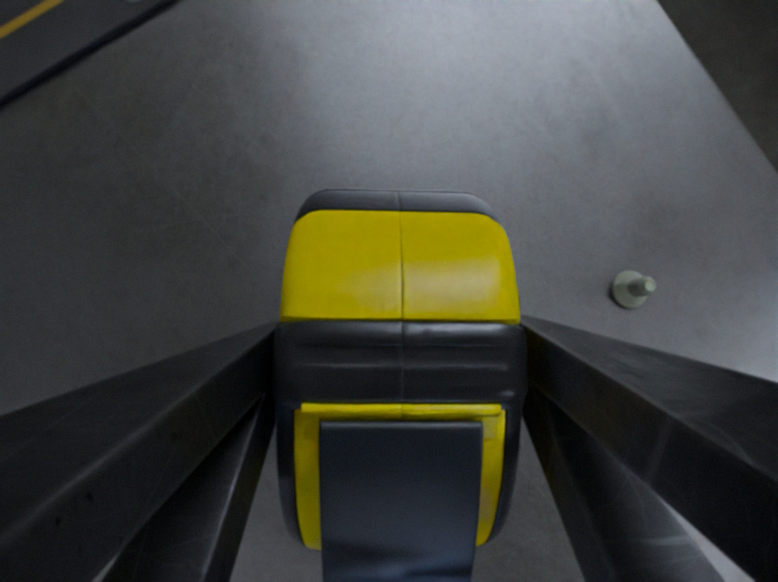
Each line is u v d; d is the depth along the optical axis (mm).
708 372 59
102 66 159
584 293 161
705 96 169
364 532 78
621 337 161
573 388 70
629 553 65
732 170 167
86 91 158
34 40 156
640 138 166
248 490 79
